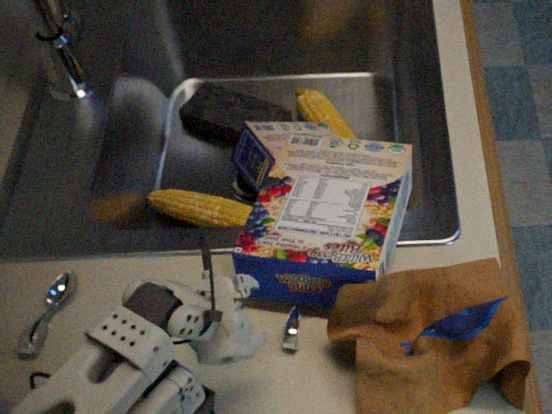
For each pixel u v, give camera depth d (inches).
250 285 28.80
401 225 35.71
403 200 35.41
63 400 21.94
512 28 101.51
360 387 30.06
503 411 30.42
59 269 34.70
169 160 47.84
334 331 31.28
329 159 35.37
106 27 44.40
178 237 35.55
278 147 42.10
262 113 48.58
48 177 37.78
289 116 48.92
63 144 39.06
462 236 35.51
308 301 32.27
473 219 36.09
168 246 35.17
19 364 31.95
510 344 28.63
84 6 45.50
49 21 38.09
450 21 44.62
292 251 31.27
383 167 34.90
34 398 21.91
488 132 39.39
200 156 48.01
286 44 50.59
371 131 49.13
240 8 48.72
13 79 42.02
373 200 33.35
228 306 25.81
